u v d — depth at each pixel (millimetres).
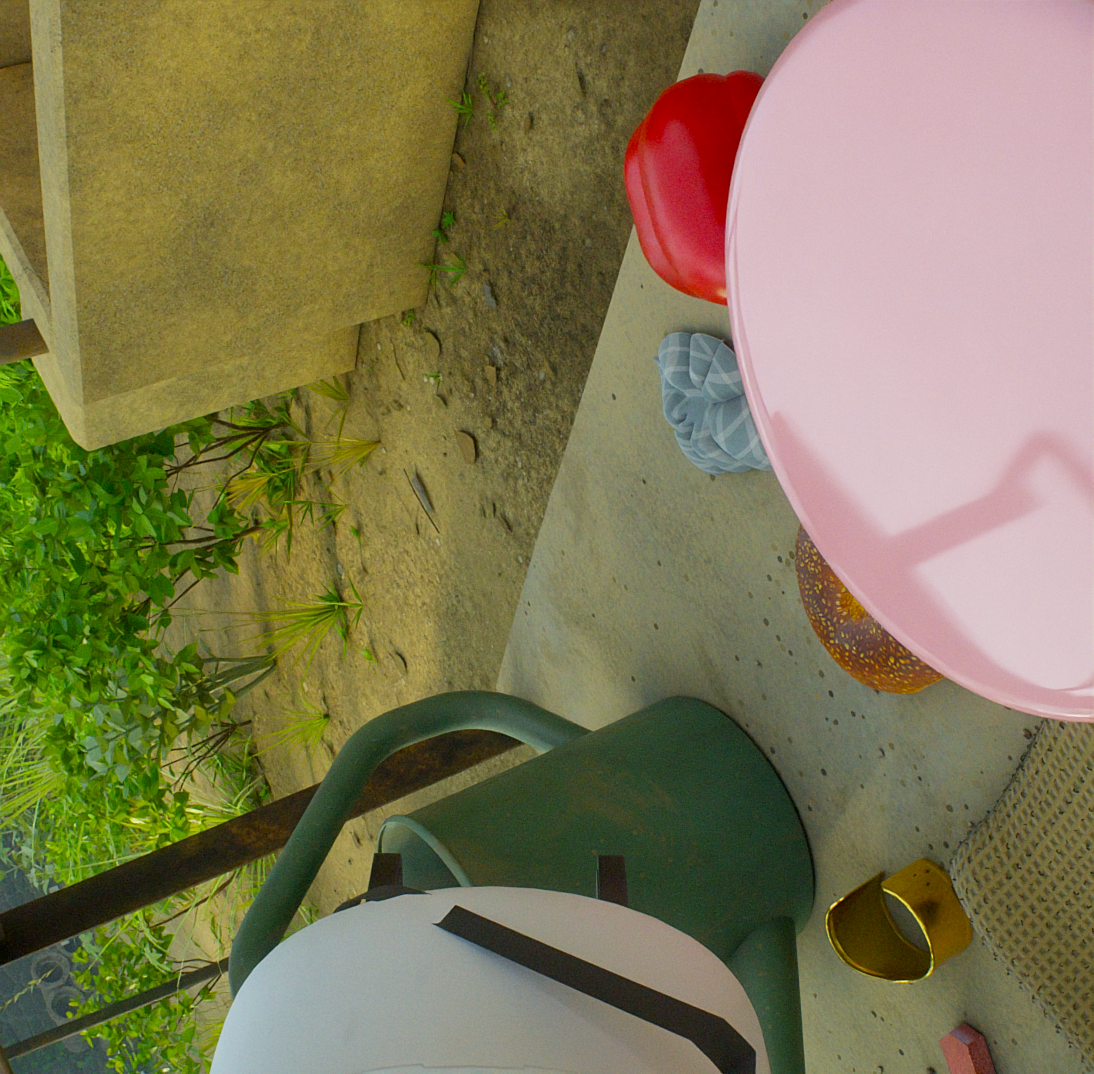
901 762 623
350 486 3415
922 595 391
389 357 2969
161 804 4646
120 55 1938
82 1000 13282
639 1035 169
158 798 4672
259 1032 176
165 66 1995
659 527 731
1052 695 359
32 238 2521
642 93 1955
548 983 174
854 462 397
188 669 3930
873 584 408
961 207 331
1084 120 292
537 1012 168
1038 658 359
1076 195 301
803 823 706
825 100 357
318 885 5017
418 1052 162
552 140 2186
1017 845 538
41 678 3775
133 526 3591
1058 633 351
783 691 684
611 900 213
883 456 386
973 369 346
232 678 4409
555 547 835
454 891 193
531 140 2236
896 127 340
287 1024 174
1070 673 351
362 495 3368
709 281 508
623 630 797
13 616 3776
